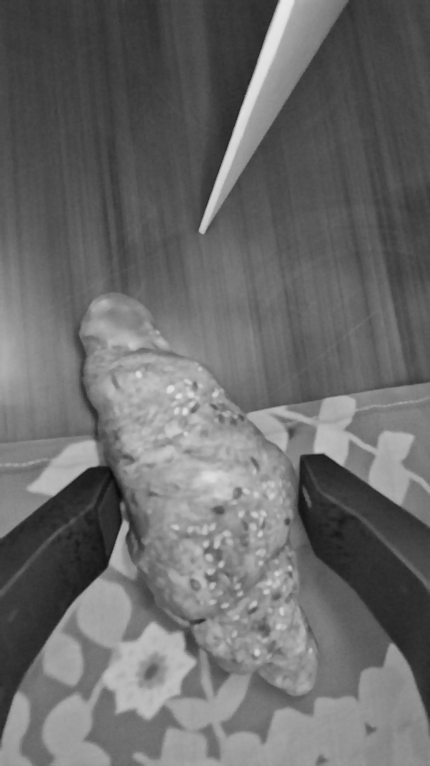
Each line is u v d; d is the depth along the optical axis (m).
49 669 0.114
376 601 0.079
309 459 0.107
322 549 0.096
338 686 0.139
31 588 0.075
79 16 0.145
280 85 0.113
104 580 0.121
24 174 0.131
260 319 0.151
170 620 0.125
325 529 0.093
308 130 0.170
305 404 0.151
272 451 0.105
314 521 0.097
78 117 0.139
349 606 0.145
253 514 0.091
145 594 0.124
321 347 0.157
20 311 0.125
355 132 0.178
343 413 0.155
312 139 0.170
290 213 0.161
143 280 0.139
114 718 0.117
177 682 0.124
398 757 0.143
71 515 0.088
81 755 0.113
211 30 0.162
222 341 0.145
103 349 0.104
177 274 0.143
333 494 0.090
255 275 0.152
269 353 0.150
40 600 0.077
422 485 0.156
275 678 0.108
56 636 0.115
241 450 0.097
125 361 0.100
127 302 0.111
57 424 0.124
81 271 0.133
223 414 0.102
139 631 0.122
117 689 0.118
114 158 0.142
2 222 0.127
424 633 0.064
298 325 0.155
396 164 0.183
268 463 0.099
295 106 0.170
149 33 0.153
